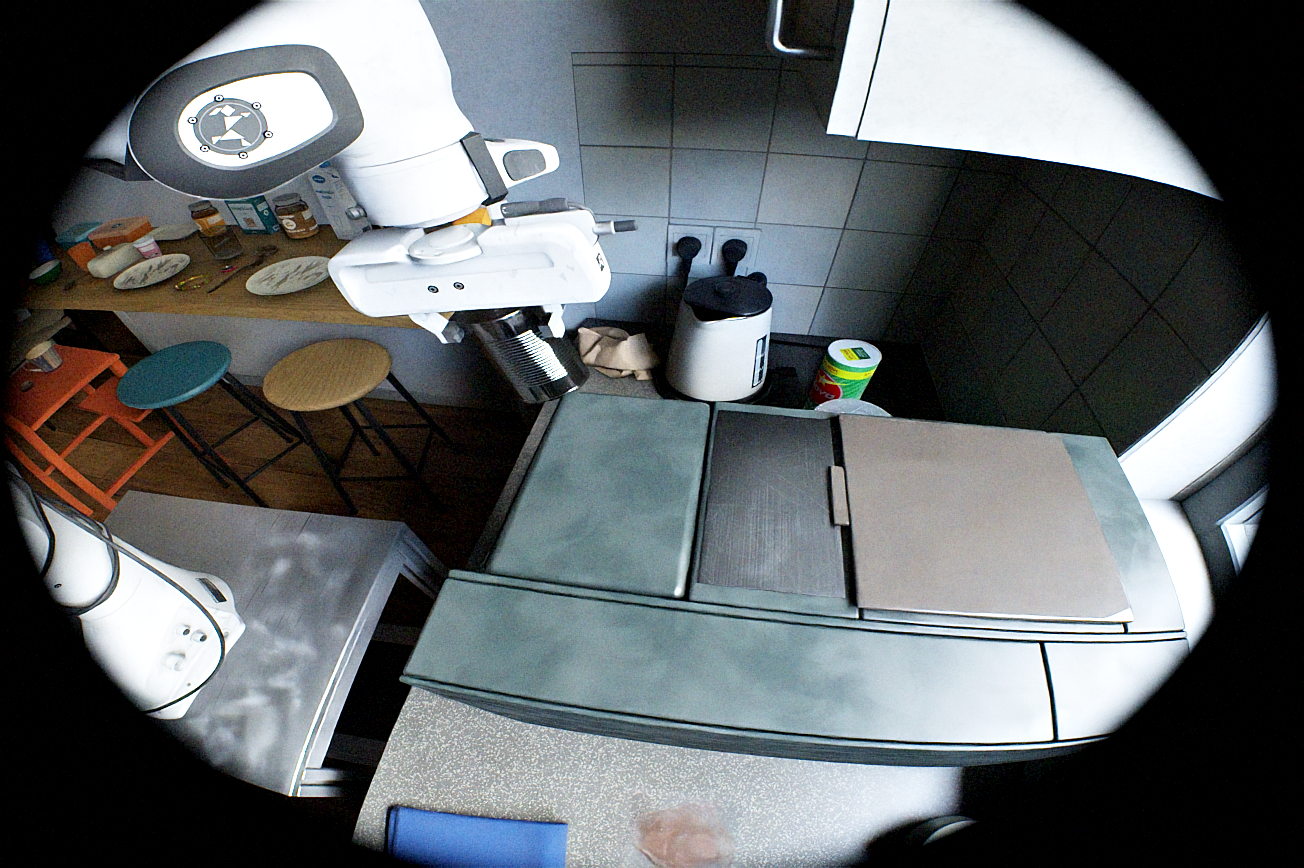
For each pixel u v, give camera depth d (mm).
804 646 251
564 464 342
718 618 263
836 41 281
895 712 224
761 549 293
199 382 1272
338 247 1284
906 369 911
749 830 413
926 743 213
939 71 256
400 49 244
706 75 637
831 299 910
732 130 694
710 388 787
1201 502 449
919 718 221
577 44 630
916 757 272
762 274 791
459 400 2023
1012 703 223
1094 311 496
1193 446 409
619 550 294
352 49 232
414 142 281
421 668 243
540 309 445
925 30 239
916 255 811
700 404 385
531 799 437
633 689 237
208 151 216
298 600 586
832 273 866
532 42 633
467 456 1867
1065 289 548
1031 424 586
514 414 2022
